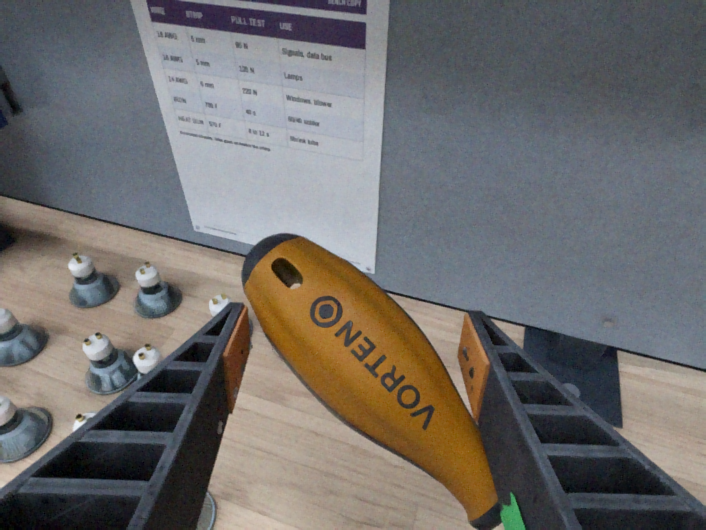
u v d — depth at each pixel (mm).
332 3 312
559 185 346
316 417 429
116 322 506
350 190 407
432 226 406
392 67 329
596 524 78
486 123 333
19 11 401
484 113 329
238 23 342
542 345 485
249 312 518
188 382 106
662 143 305
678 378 463
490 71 310
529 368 111
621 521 78
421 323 510
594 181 335
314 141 387
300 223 451
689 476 394
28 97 463
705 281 357
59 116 466
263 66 358
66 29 397
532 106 316
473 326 128
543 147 331
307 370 122
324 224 442
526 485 88
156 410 96
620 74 287
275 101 374
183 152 441
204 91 390
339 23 319
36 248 590
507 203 369
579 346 444
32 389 446
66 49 410
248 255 135
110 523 78
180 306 523
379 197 405
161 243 600
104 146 473
